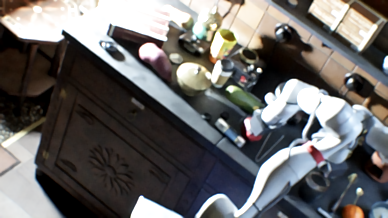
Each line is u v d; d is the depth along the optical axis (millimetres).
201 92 2471
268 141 2486
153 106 2462
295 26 2639
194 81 2447
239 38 2811
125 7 2639
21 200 3036
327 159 2143
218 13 2668
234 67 2612
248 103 2523
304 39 2647
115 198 2894
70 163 2948
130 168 2747
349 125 1866
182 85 2456
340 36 2432
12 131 3285
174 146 2540
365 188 2489
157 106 2451
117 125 2666
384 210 2385
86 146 2837
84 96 2694
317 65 2668
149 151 2634
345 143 1880
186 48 2670
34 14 3045
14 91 3228
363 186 2493
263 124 2320
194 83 2444
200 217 1860
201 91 2464
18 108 3311
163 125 2521
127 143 2688
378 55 2464
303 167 1853
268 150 2454
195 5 2858
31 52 3055
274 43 2729
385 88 2551
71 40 2538
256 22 2730
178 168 2592
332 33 2444
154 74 2526
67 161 2959
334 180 2463
